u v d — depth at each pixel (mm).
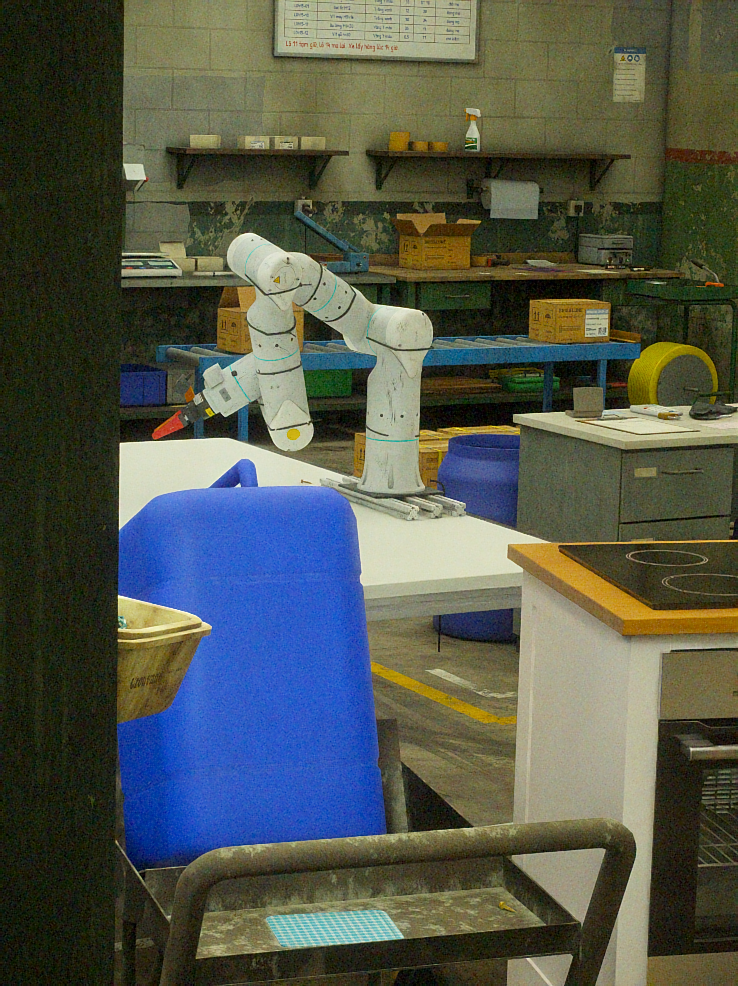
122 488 5773
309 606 3647
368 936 3410
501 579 4882
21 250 1193
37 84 1194
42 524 1238
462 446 7679
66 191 1233
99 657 1315
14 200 1182
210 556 3615
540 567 4319
